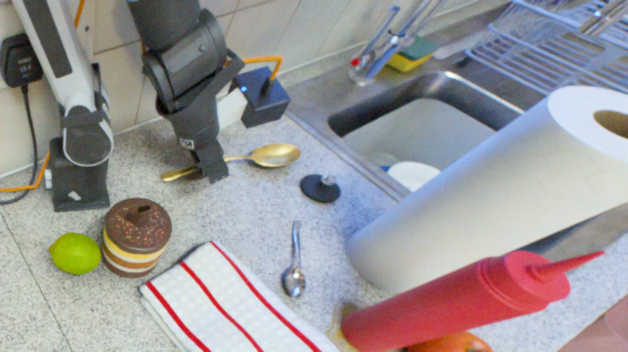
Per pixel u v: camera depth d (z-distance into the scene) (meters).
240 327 0.389
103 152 0.400
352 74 0.651
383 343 0.366
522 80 0.619
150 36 0.305
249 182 0.529
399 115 0.687
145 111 0.576
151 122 0.599
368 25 0.683
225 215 0.498
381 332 0.360
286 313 0.399
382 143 0.762
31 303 0.430
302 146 0.569
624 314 1.242
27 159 0.536
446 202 0.340
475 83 0.648
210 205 0.507
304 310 0.424
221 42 0.313
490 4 0.804
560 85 0.600
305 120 0.596
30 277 0.448
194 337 0.392
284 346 0.377
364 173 0.534
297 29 0.590
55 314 0.422
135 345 0.403
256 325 0.389
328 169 0.542
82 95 0.349
